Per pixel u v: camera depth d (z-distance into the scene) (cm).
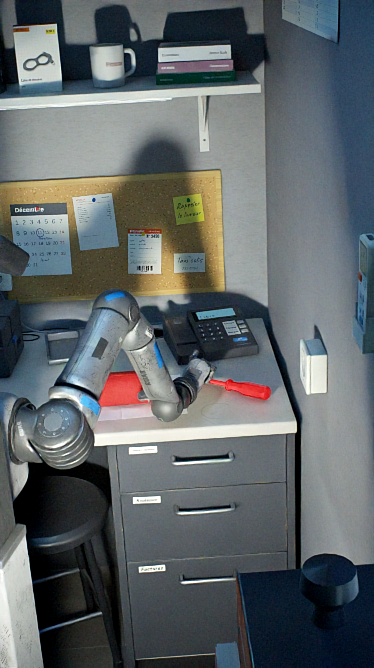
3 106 214.2
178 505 214.5
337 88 148.3
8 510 155.5
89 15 232.1
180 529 217.1
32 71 217.9
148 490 212.6
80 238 252.6
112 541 280.7
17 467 166.7
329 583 60.8
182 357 234.2
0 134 242.3
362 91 131.2
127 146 245.0
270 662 60.1
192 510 212.0
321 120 163.9
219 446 209.1
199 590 224.1
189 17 233.4
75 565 283.4
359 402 146.7
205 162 247.7
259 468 211.8
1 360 230.9
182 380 204.7
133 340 183.3
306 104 178.4
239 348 236.8
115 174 247.7
